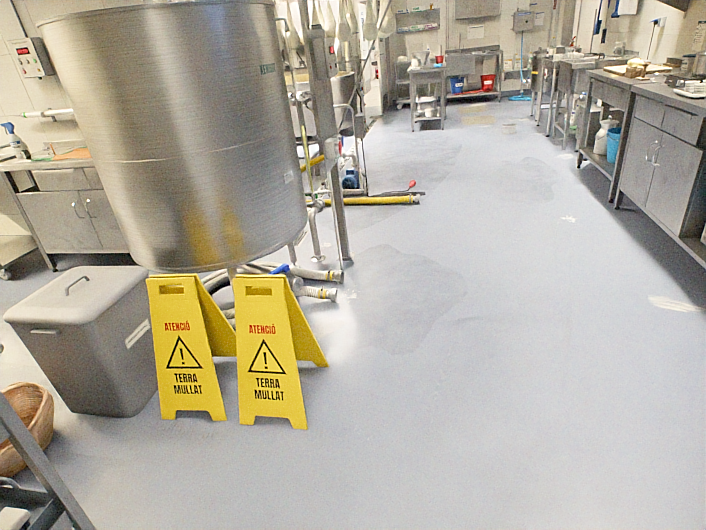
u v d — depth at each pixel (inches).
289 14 168.34
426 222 134.66
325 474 60.33
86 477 63.93
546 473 57.13
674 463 56.54
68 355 67.36
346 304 98.07
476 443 62.28
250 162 74.76
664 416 63.08
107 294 67.60
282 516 55.60
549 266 103.74
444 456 60.93
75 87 66.78
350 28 167.75
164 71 63.30
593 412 64.98
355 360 80.85
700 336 77.13
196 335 67.68
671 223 96.57
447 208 143.16
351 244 126.02
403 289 101.26
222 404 70.19
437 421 66.45
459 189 158.36
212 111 68.06
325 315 95.02
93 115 67.81
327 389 74.91
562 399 67.76
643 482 54.73
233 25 66.16
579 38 242.82
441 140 228.80
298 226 89.03
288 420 69.65
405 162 198.01
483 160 188.12
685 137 90.92
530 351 78.18
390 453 62.26
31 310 65.39
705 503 51.70
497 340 81.78
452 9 311.73
